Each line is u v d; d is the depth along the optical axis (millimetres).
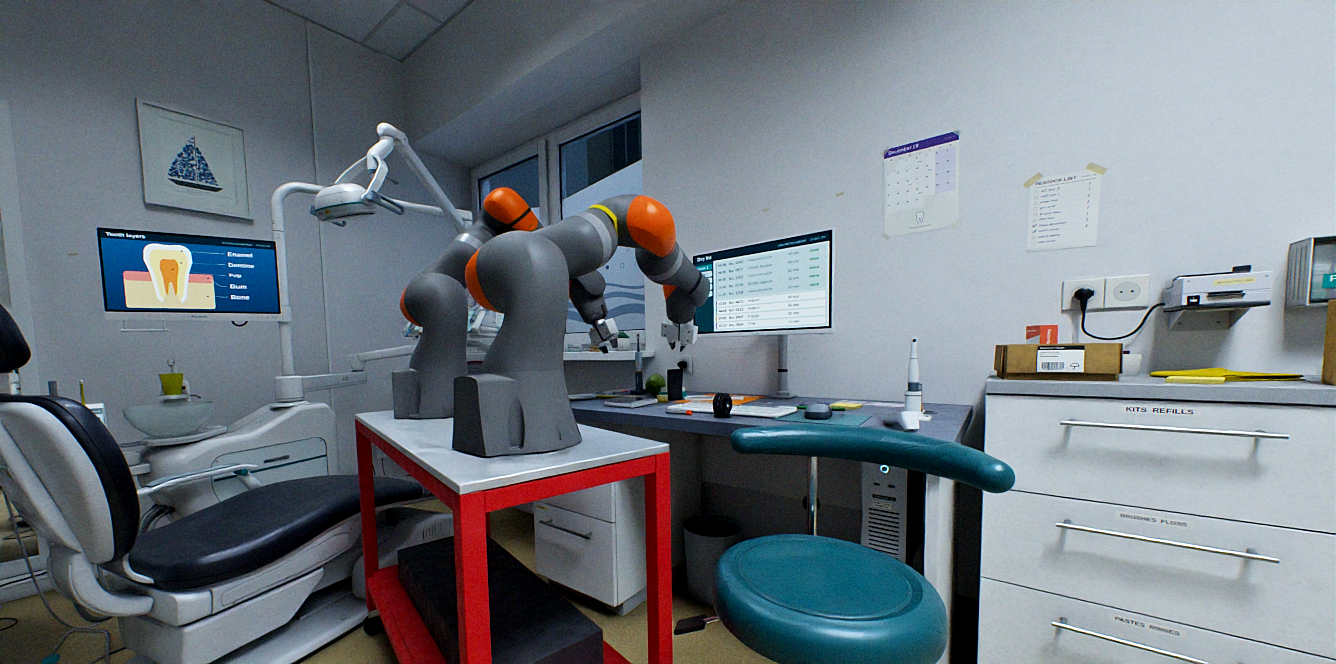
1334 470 828
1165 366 1230
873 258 1647
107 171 2116
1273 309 1115
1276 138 1096
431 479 829
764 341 1920
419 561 1422
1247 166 1125
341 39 2836
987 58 1415
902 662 616
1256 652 897
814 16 1716
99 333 2111
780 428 1008
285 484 1794
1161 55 1198
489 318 2293
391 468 3137
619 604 1632
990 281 1446
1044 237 1360
